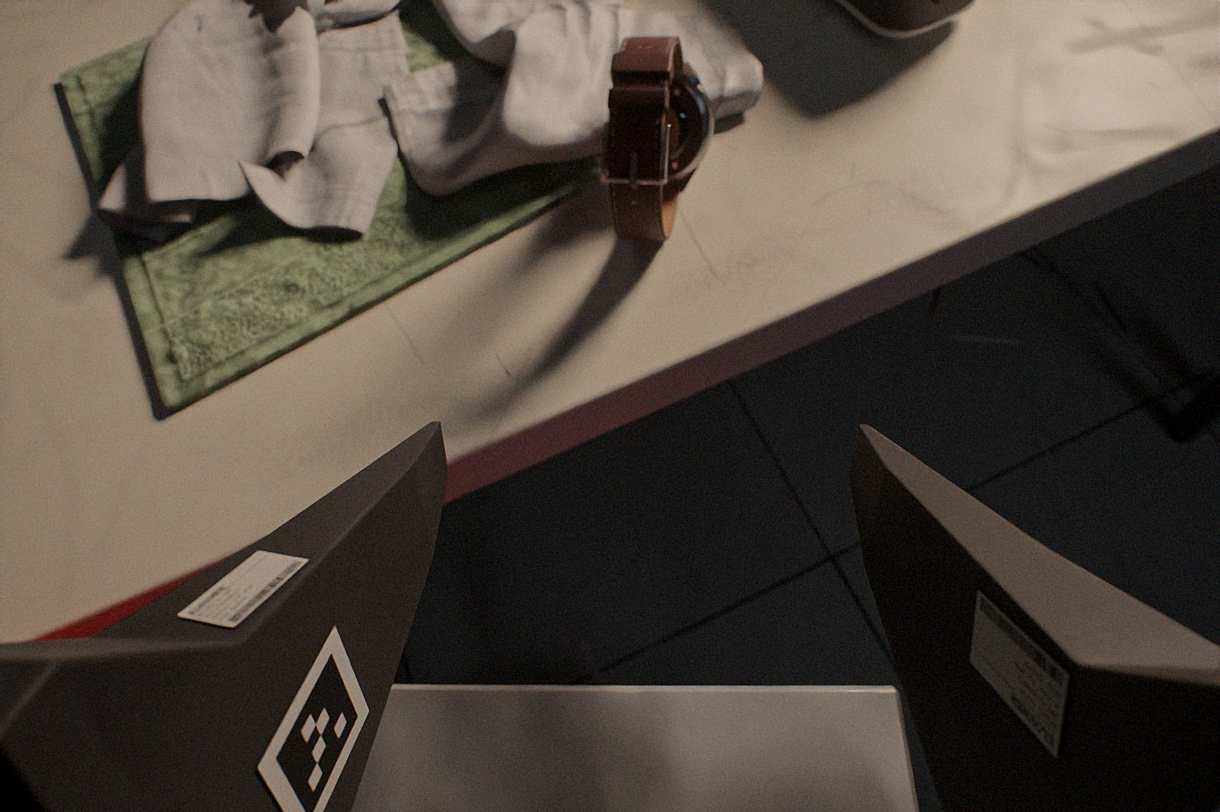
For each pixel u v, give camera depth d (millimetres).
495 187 345
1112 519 1042
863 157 343
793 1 405
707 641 1000
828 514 1076
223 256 336
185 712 68
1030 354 1182
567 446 307
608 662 997
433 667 1010
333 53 395
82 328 326
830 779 187
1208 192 1318
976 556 87
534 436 292
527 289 319
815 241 320
